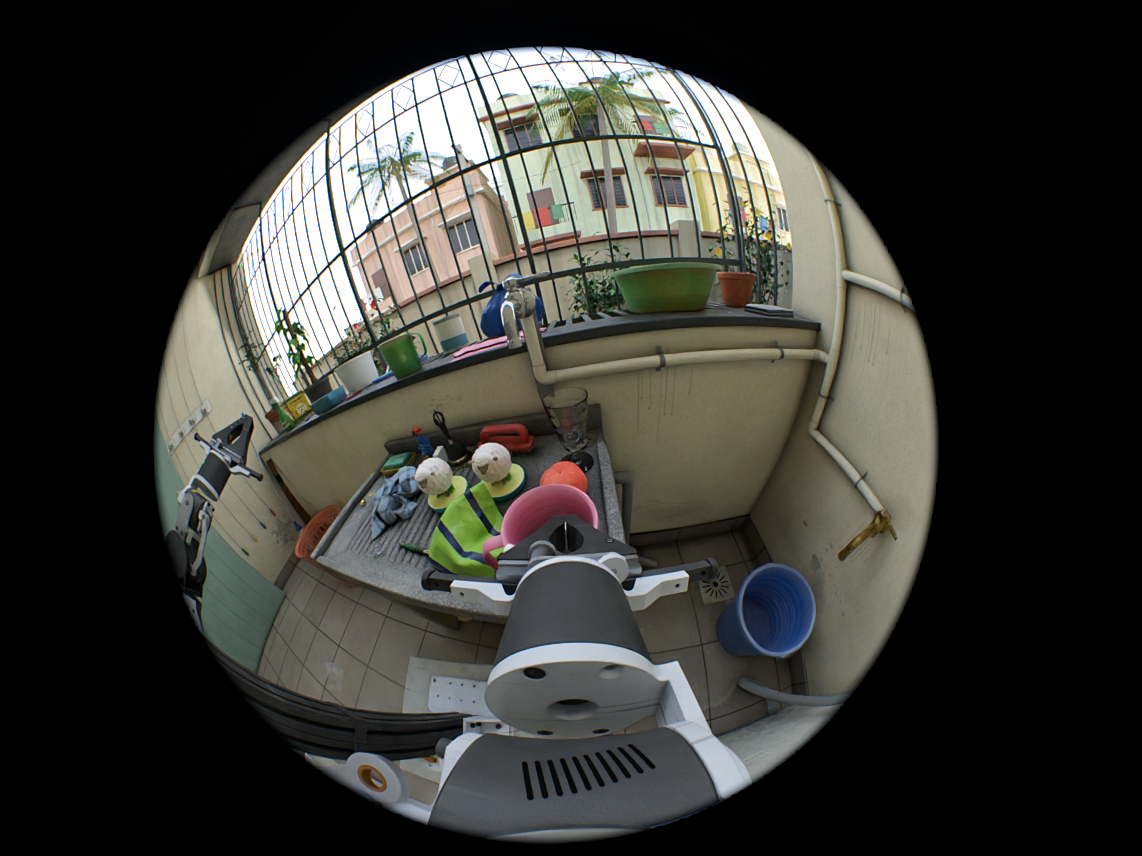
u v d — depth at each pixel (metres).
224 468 0.126
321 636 0.703
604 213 0.534
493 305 0.627
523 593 0.081
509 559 0.123
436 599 0.281
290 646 0.574
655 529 0.879
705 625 0.590
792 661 0.292
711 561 0.102
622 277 0.490
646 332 0.441
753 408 0.503
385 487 0.483
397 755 0.077
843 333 0.229
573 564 0.089
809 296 0.302
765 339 0.387
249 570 0.659
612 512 0.336
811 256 0.225
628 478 0.590
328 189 0.351
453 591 0.106
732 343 0.416
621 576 0.095
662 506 0.783
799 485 0.484
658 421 0.572
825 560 0.323
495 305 0.625
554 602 0.066
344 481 0.940
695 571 0.102
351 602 0.918
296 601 0.881
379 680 0.566
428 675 0.331
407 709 0.254
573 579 0.078
